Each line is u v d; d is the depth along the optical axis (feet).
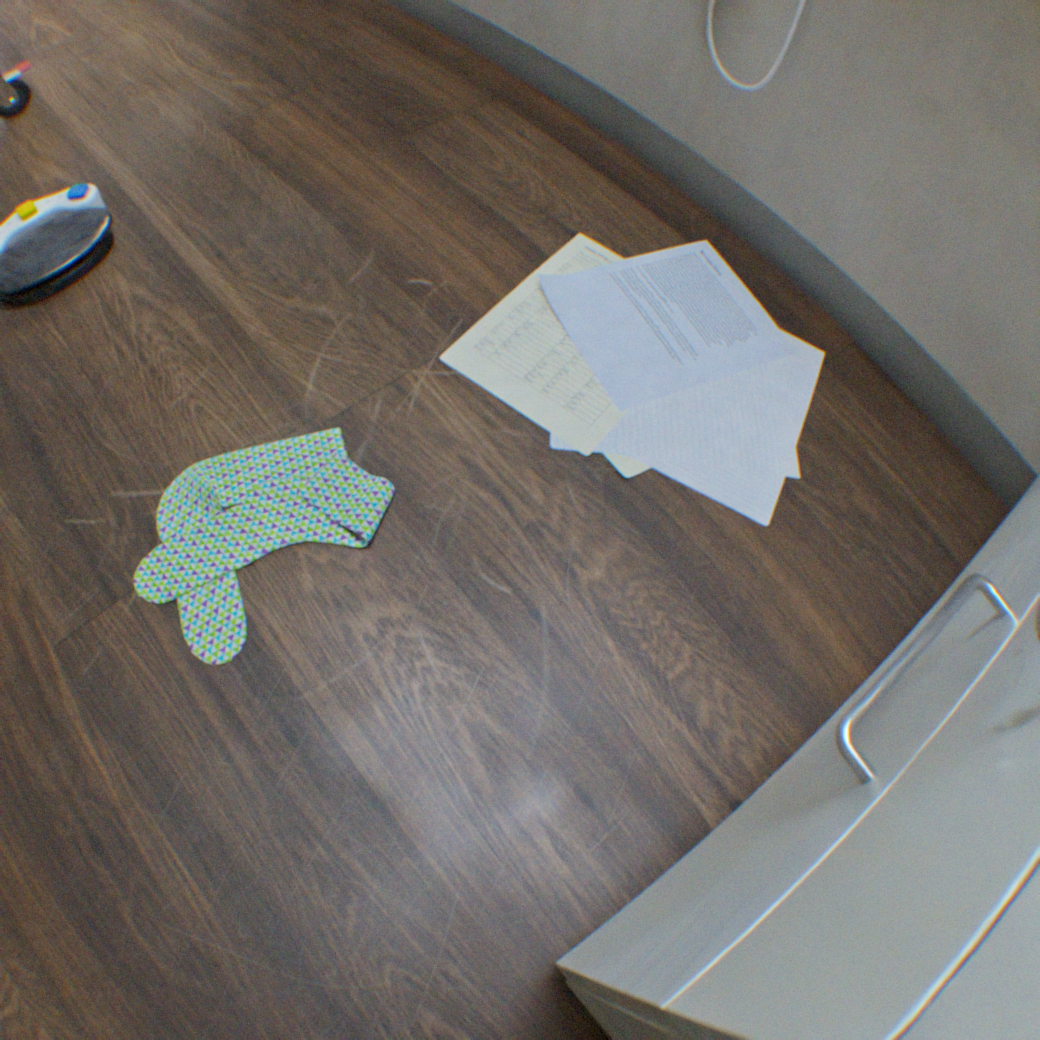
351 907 2.392
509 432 2.968
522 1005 2.288
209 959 2.323
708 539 2.828
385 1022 2.267
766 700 2.624
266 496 2.849
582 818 2.492
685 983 1.079
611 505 2.869
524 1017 2.274
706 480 2.907
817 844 1.215
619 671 2.658
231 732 2.578
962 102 1.949
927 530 2.861
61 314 3.195
